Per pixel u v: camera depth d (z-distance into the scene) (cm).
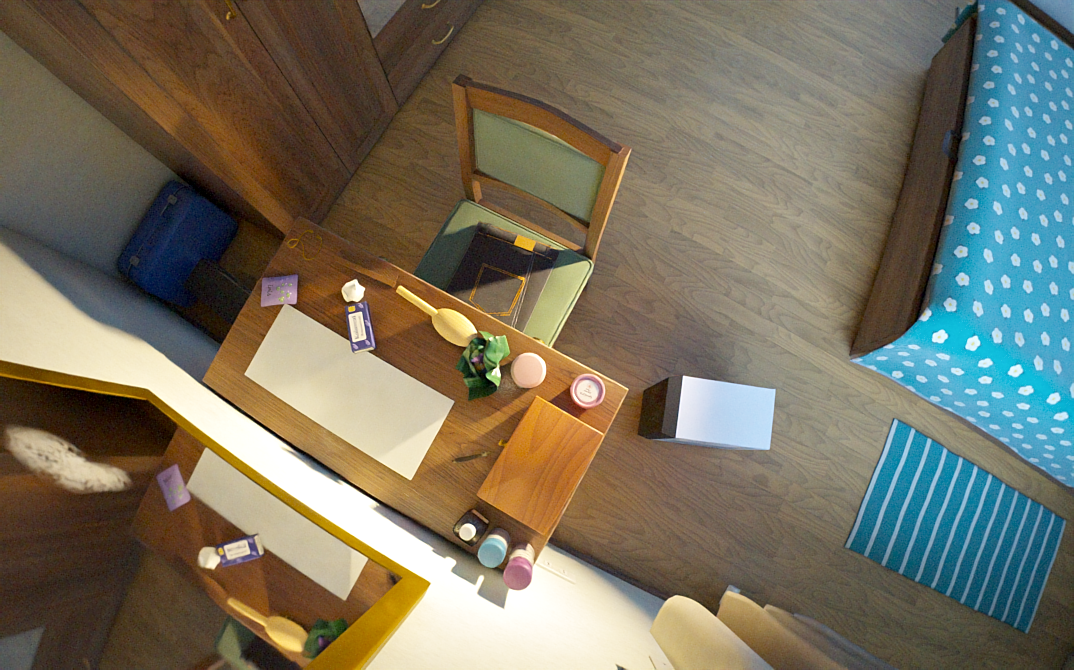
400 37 174.0
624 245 196.2
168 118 105.6
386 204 201.5
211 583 40.4
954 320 130.3
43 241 138.1
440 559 93.8
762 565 172.5
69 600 26.6
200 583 39.3
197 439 72.5
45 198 132.2
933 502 173.8
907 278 161.3
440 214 200.1
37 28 74.2
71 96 124.4
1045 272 133.5
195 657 30.2
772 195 199.4
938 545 170.3
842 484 177.1
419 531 104.7
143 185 169.1
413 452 109.3
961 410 162.2
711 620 67.3
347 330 114.9
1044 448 147.6
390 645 52.9
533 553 102.9
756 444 143.3
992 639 161.3
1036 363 126.4
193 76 106.0
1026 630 160.1
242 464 73.3
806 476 178.2
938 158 169.6
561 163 118.0
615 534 176.3
